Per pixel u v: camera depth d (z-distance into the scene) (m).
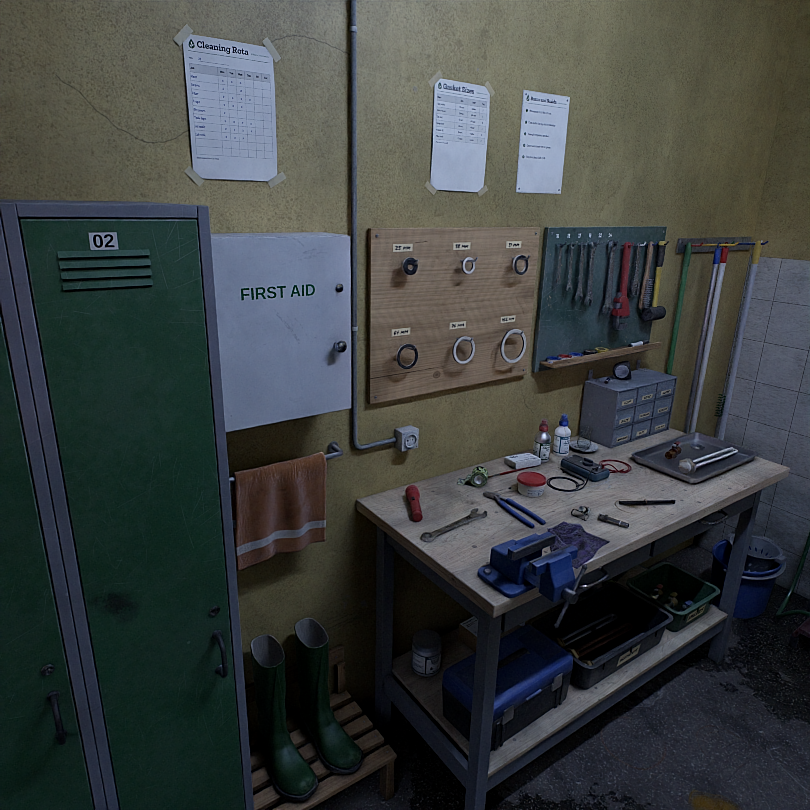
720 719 2.278
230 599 1.263
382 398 1.888
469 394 2.129
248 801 1.446
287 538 1.755
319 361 1.573
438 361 1.977
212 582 1.228
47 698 1.096
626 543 1.741
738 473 2.217
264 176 1.513
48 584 1.045
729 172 2.665
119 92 1.293
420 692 2.049
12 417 0.945
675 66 2.275
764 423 3.028
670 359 2.736
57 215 0.906
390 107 1.659
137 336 1.017
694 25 2.273
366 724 2.003
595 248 2.225
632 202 2.347
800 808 1.946
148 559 1.136
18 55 1.181
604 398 2.399
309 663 1.851
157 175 1.378
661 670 2.277
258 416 1.517
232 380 1.452
